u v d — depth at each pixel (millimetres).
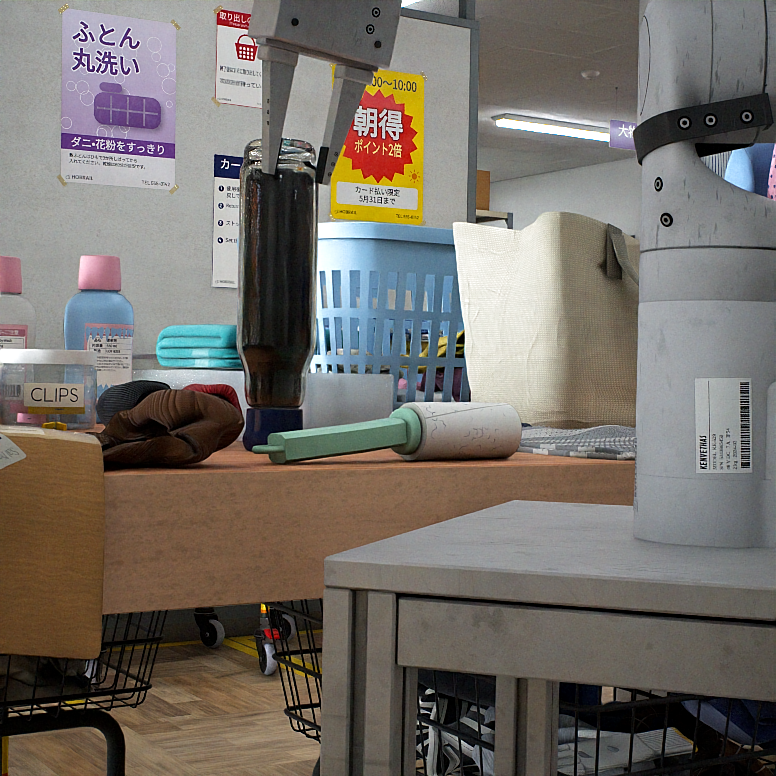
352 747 726
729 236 797
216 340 2310
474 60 4925
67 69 4145
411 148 4794
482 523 903
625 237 1814
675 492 808
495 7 6670
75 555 894
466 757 1538
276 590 1006
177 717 3415
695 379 802
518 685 1046
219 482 981
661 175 808
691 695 1270
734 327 797
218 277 4417
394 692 714
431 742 1590
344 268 1954
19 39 4068
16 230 4075
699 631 661
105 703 3541
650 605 667
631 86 8412
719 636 658
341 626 721
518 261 1823
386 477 1054
